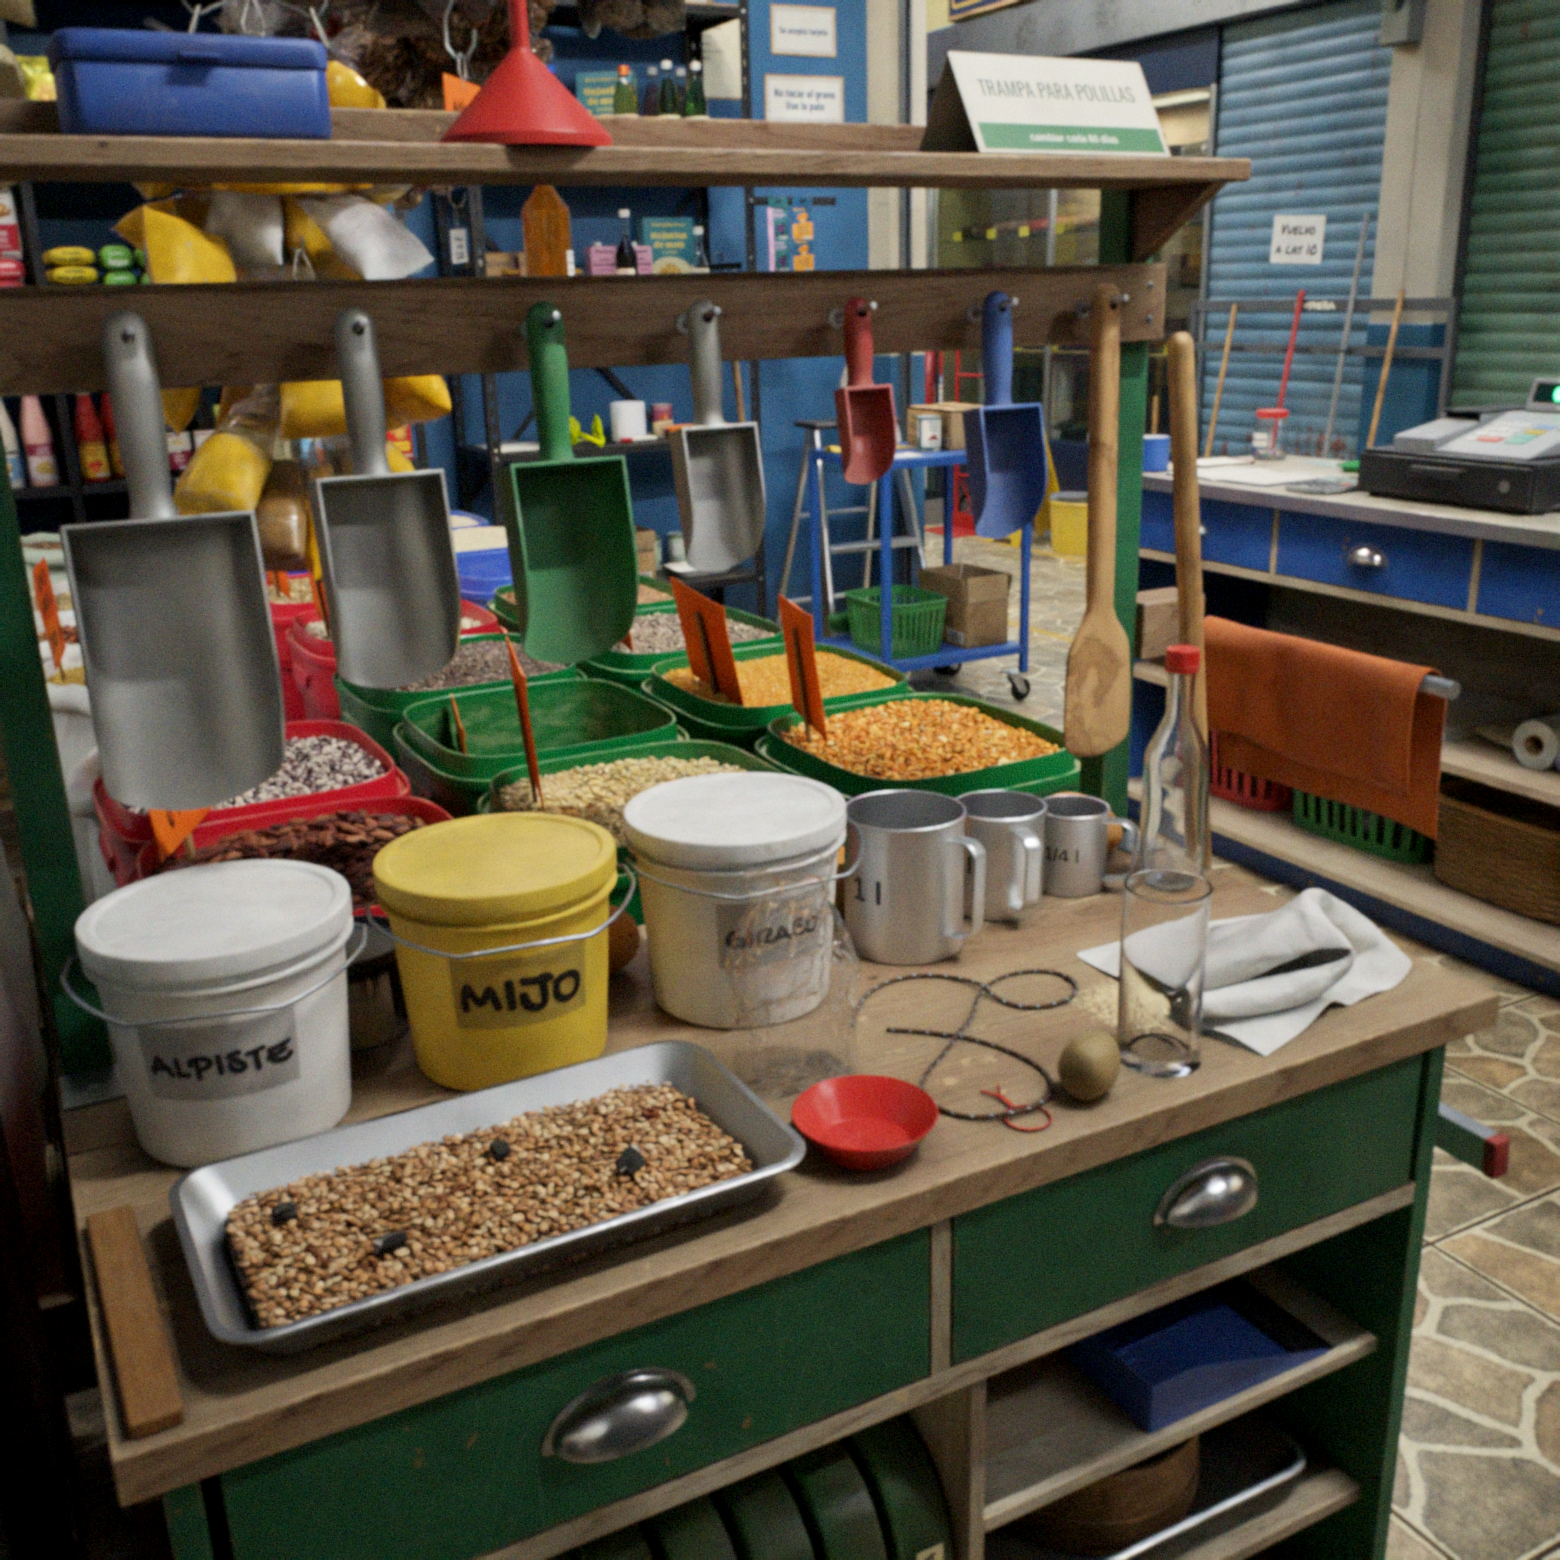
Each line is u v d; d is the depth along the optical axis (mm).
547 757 1887
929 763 1825
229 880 1102
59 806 1108
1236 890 1458
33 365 1013
